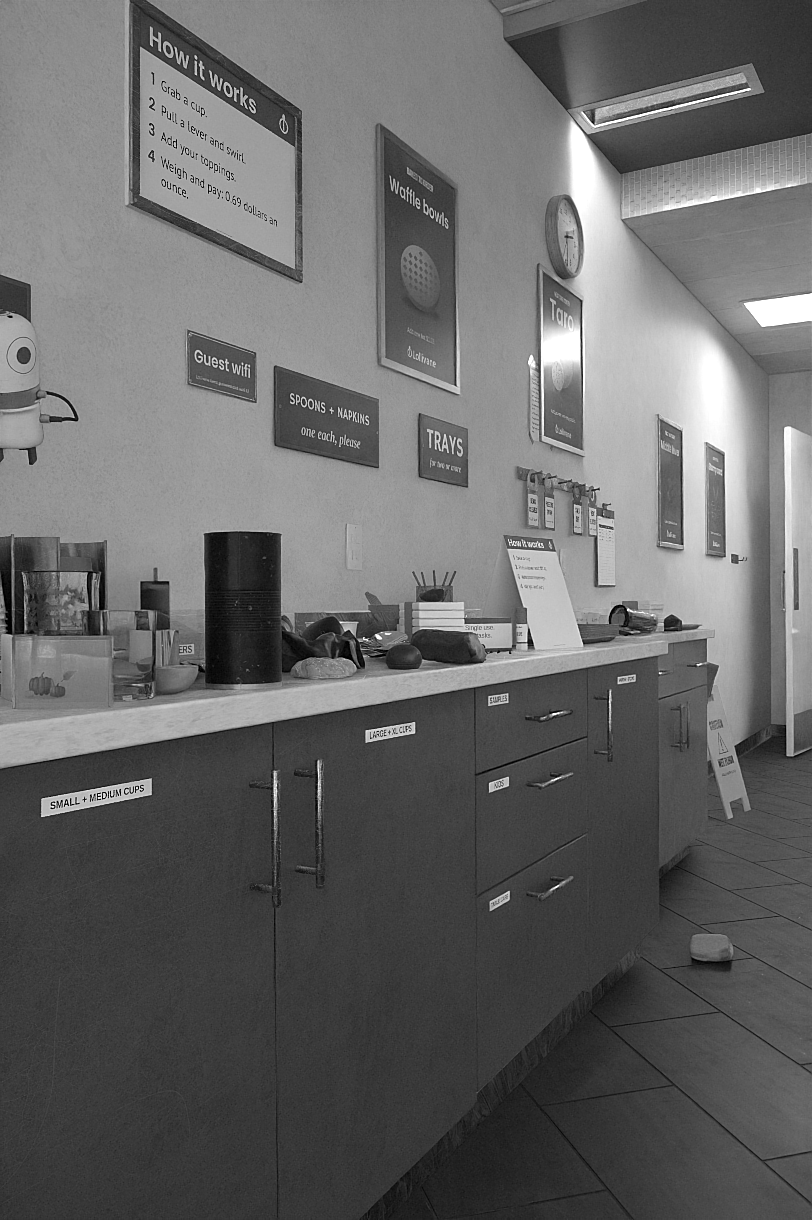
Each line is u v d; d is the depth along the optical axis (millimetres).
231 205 2116
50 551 1407
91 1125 1029
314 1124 1375
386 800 1547
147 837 1103
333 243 2469
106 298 1825
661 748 3450
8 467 1639
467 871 1788
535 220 3597
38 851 975
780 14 3226
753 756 6563
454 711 1747
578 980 2276
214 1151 1195
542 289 3610
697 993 2590
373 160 2635
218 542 1285
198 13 2042
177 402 1987
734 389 6503
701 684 3947
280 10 2284
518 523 3446
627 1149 1848
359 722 1481
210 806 1194
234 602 1279
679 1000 2546
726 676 6243
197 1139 1169
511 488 3397
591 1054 2245
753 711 6981
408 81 2799
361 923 1482
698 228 4566
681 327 5353
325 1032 1399
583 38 3367
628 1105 2012
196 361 2026
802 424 7431
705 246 4799
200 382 2036
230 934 1224
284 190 2278
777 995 2569
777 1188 1716
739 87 3720
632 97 3761
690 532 5486
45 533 1704
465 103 3111
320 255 2420
